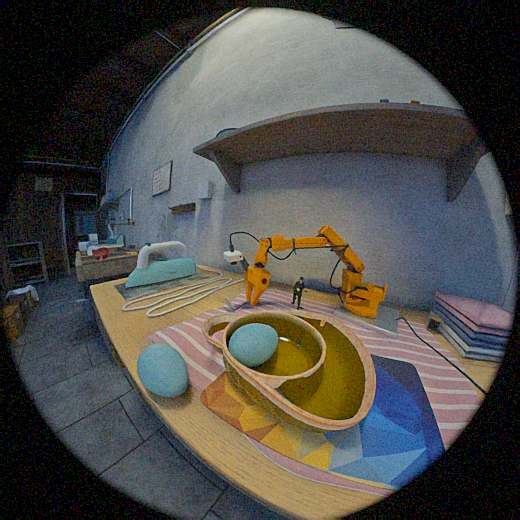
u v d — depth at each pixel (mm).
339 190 476
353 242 488
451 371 138
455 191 247
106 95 917
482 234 237
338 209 492
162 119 937
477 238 250
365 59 267
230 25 445
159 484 276
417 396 121
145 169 1156
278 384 129
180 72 754
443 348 193
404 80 235
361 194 442
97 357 833
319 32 287
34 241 1573
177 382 131
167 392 123
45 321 945
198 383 170
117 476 239
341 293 392
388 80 265
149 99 1048
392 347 231
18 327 618
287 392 132
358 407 106
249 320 251
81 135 1398
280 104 494
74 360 715
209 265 867
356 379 149
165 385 124
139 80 948
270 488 64
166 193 998
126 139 1446
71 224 4113
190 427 113
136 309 323
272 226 633
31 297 1070
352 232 483
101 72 634
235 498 283
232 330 221
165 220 1047
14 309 668
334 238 329
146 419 548
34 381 396
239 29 435
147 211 1202
